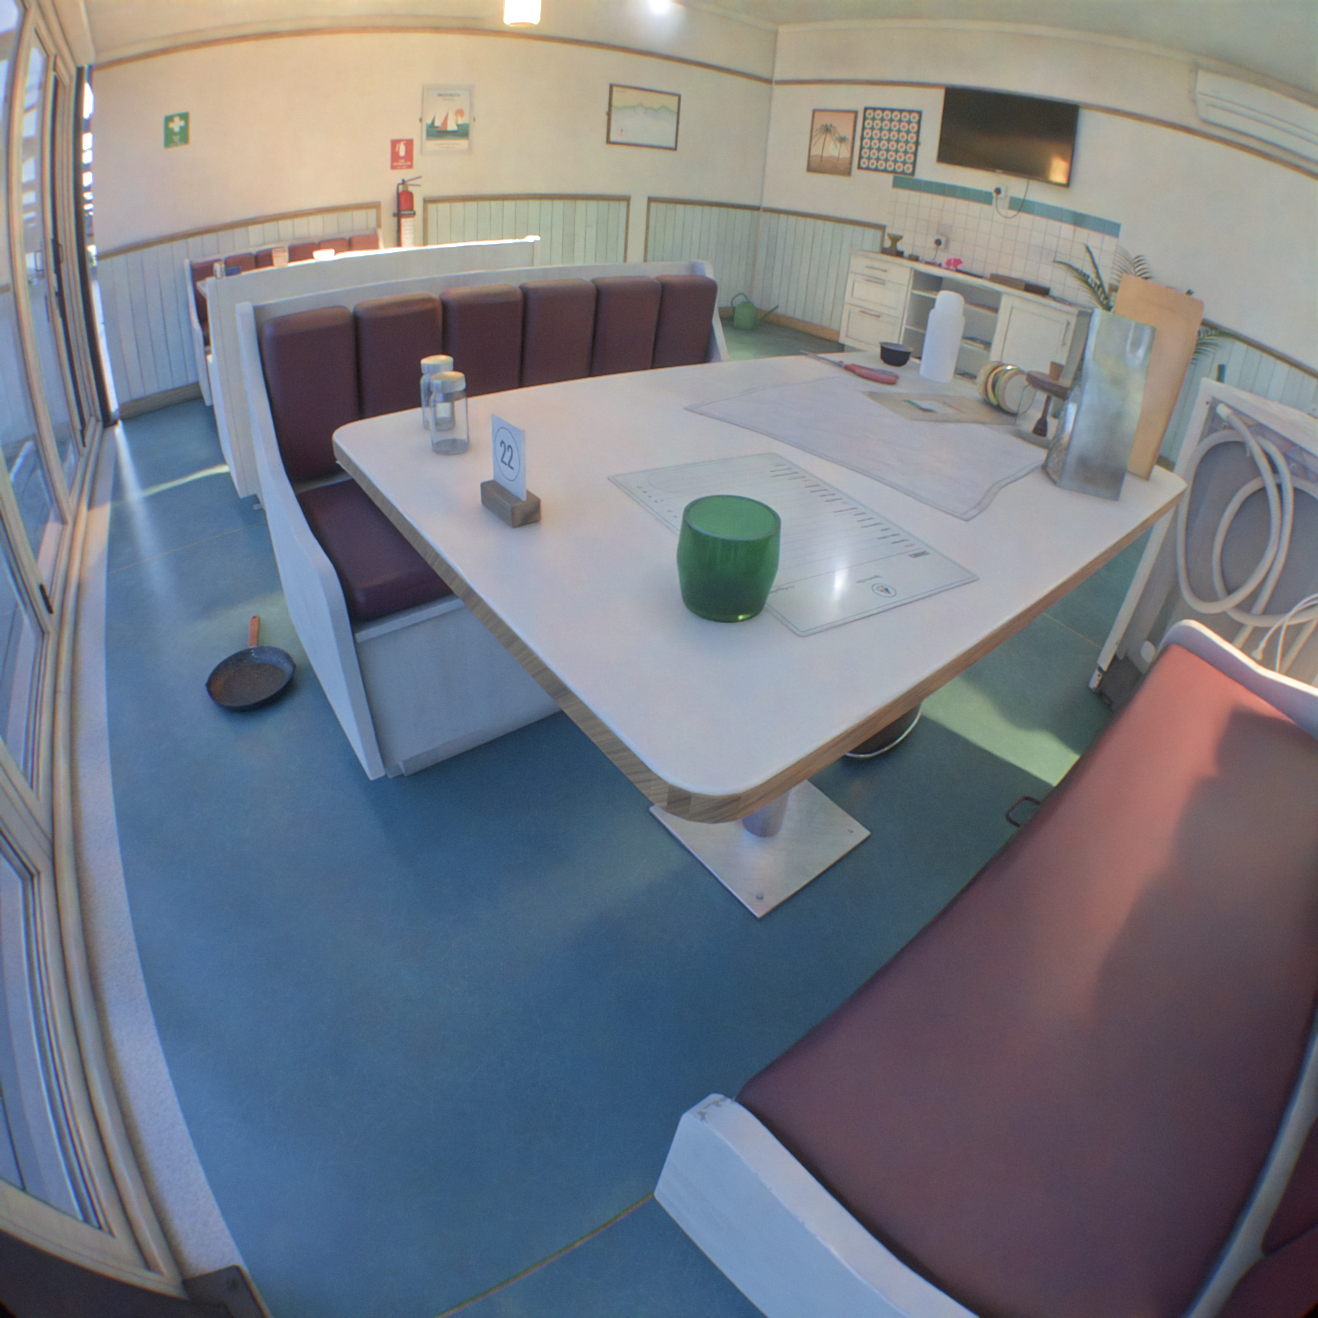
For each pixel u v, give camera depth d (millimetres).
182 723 1356
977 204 3825
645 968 1028
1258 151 2185
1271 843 663
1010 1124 432
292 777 1276
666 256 4991
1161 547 1400
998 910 611
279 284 1825
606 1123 816
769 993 1000
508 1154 764
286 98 2796
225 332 1791
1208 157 2475
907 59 3665
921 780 1397
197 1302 438
